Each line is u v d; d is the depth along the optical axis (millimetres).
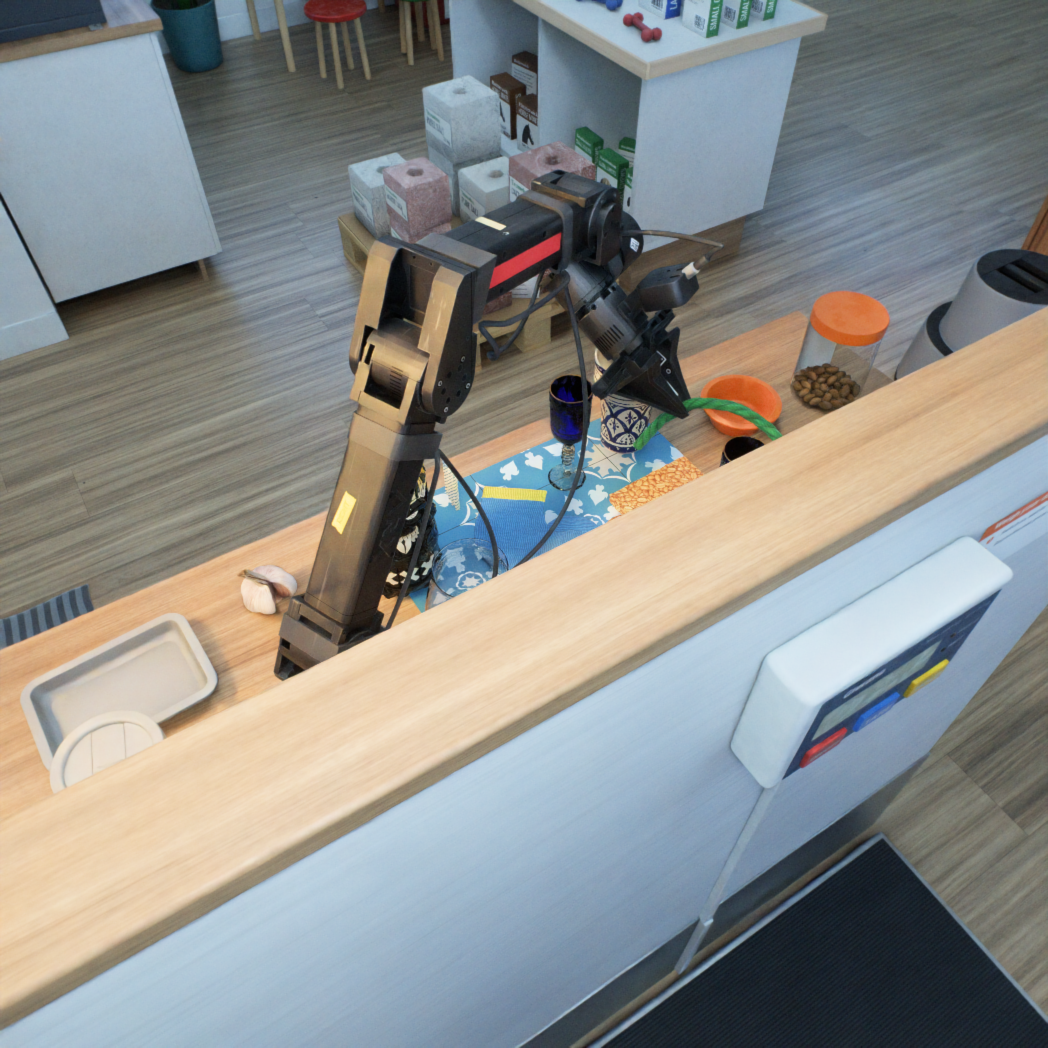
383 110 3733
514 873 644
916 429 567
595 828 680
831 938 1505
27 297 2555
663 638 466
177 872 382
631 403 1012
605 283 851
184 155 2586
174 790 407
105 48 2299
